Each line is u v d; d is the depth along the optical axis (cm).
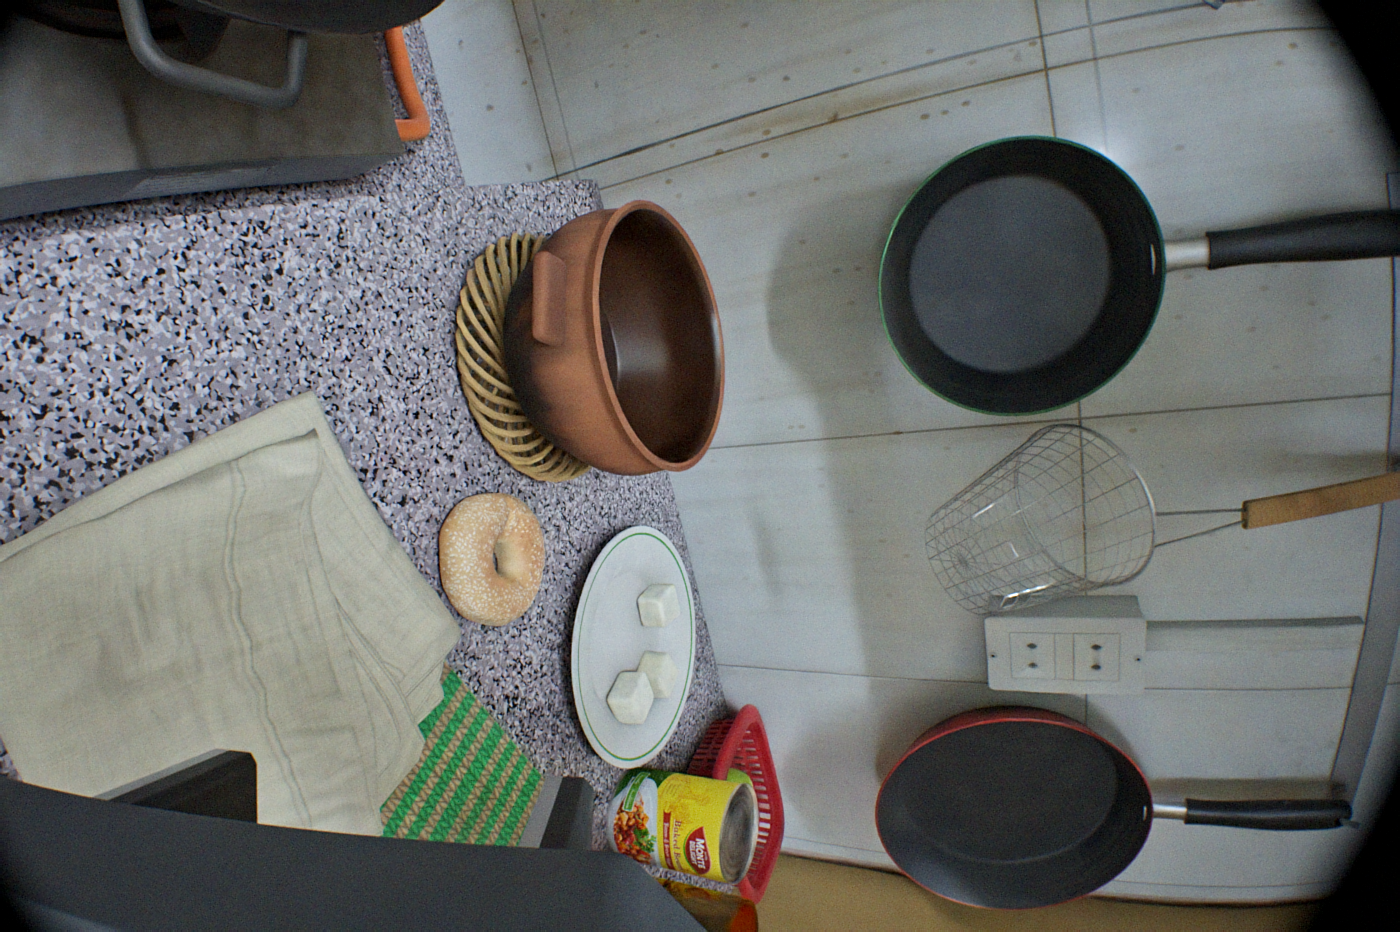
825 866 79.0
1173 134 41.4
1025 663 55.8
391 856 6.5
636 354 55.1
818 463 61.2
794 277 56.0
